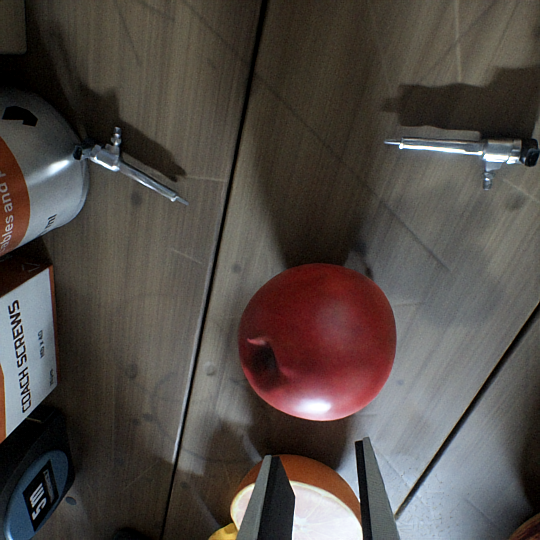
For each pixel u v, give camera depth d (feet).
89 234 0.671
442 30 0.449
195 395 0.786
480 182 0.510
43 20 0.534
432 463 0.744
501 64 0.452
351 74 0.487
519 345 0.600
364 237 0.574
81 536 1.129
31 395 0.754
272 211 0.585
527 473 0.703
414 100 0.485
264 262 0.625
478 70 0.459
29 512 0.819
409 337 0.631
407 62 0.469
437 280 0.580
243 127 0.543
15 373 0.689
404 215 0.548
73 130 0.584
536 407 0.640
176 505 0.965
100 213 0.648
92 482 0.997
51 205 0.553
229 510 0.930
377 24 0.459
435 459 0.738
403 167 0.521
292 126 0.527
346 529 0.710
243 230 0.608
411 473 0.759
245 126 0.540
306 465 0.717
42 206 0.535
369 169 0.531
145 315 0.723
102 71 0.548
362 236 0.574
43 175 0.524
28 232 0.538
